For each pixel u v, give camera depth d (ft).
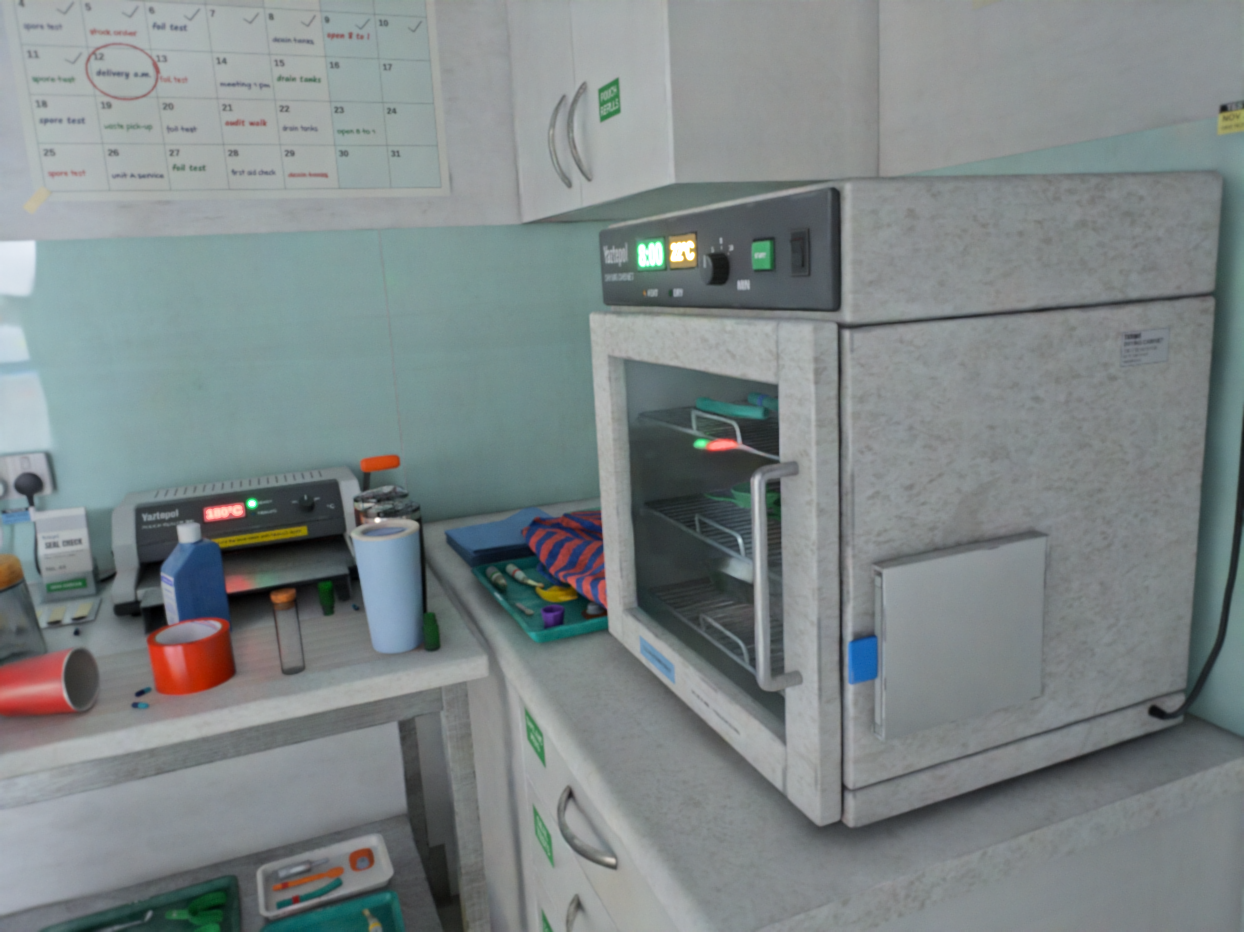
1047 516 2.624
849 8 4.143
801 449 2.349
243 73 5.430
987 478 2.515
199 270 5.508
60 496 5.432
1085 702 2.818
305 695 3.741
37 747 3.406
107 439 5.475
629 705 3.464
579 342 6.490
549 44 5.223
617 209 5.388
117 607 4.652
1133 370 2.655
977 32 3.681
